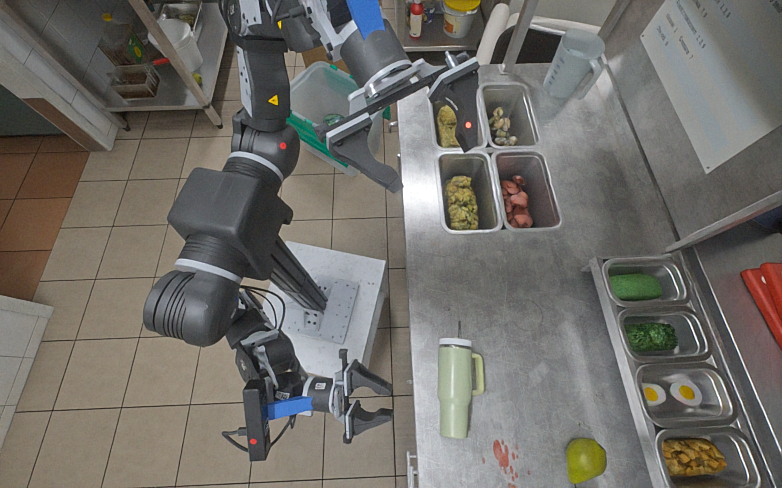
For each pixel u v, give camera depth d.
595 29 1.174
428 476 0.647
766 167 0.580
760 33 0.580
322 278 1.236
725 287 0.737
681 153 0.745
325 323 1.171
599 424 0.683
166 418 1.480
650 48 0.817
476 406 0.695
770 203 0.562
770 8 0.563
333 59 0.325
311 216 1.880
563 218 0.868
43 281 1.726
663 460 0.579
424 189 0.903
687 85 0.721
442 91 0.335
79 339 1.613
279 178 0.592
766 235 0.787
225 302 0.483
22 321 1.532
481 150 0.956
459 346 0.676
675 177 0.762
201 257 0.484
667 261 0.724
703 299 0.731
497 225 0.861
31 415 1.482
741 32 0.610
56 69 1.732
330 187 1.956
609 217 0.872
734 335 0.696
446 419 0.636
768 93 0.571
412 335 0.752
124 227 1.849
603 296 0.708
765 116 0.576
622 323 0.671
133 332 1.625
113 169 2.000
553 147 0.961
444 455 0.661
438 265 0.818
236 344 0.639
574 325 0.762
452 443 0.669
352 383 0.553
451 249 0.835
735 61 0.622
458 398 0.639
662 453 0.583
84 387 1.528
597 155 0.950
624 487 0.641
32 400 1.506
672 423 0.601
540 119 1.002
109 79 2.067
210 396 1.515
